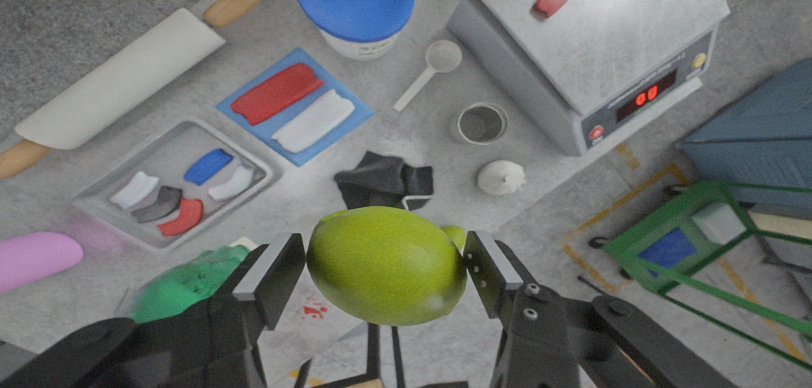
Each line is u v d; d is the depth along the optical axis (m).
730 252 1.727
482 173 0.444
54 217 0.380
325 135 0.412
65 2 0.911
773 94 1.259
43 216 0.377
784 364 2.138
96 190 0.369
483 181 0.442
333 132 0.413
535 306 0.070
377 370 0.616
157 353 0.058
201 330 0.059
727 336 1.933
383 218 0.104
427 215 0.472
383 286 0.088
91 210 0.367
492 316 0.089
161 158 0.380
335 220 0.106
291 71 0.372
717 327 1.890
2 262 0.313
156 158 0.379
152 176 0.378
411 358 1.520
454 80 0.423
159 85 0.334
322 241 0.099
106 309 0.423
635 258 1.211
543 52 0.333
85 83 0.303
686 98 1.395
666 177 1.499
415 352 1.514
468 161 0.460
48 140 0.314
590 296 1.624
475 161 0.462
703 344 1.911
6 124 0.965
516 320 0.066
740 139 1.162
